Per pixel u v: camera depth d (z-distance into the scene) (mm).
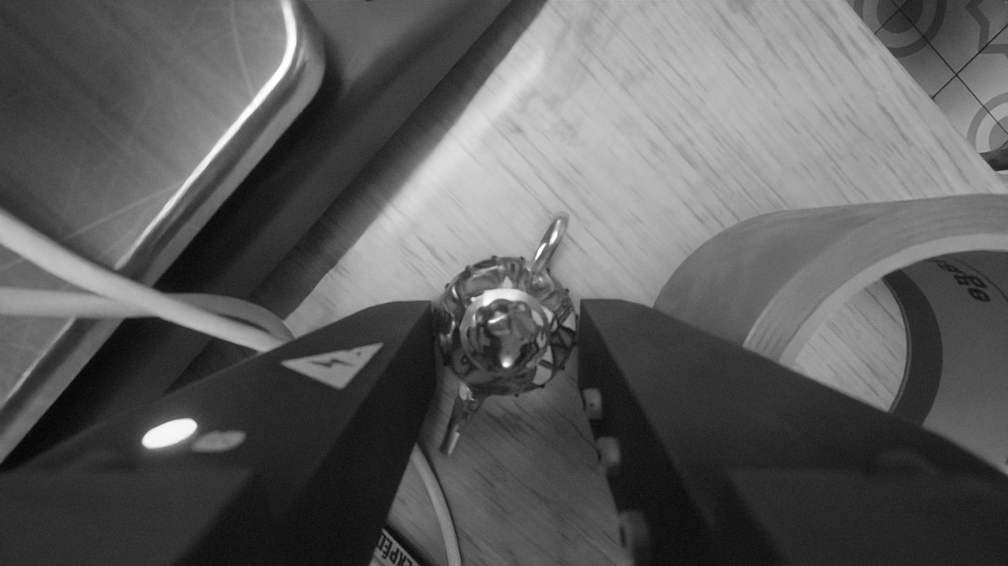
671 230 124
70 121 67
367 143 98
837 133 120
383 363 68
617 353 70
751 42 117
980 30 886
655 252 125
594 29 117
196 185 69
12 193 68
